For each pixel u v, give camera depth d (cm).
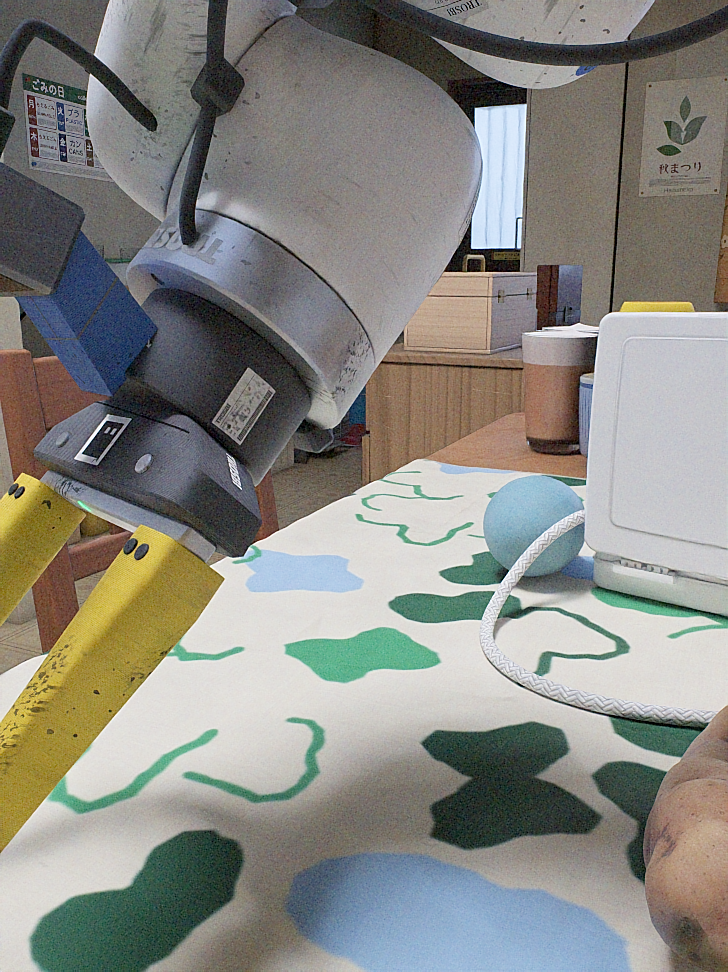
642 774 31.5
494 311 162.4
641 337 44.2
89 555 93.5
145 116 24.0
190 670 39.7
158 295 24.4
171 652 41.5
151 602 20.0
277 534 58.9
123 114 24.7
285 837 28.0
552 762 32.2
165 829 28.4
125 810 29.4
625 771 31.7
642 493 45.6
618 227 351.3
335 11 468.6
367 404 172.9
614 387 45.5
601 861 26.9
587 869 26.5
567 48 18.8
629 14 22.4
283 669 39.8
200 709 36.2
